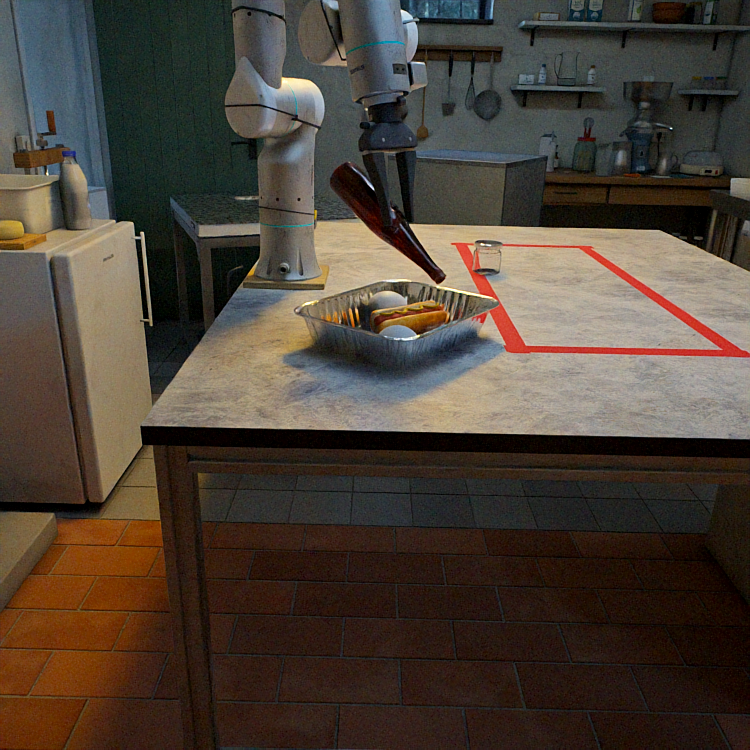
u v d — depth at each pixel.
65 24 3.631
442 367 1.126
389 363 1.102
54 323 1.993
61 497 2.209
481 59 4.415
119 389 2.326
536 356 1.184
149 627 1.764
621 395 1.034
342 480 2.462
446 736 1.483
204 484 2.416
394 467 0.937
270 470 0.940
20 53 2.808
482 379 1.081
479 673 1.648
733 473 0.940
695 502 2.380
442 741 1.471
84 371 2.050
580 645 1.740
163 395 0.996
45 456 2.154
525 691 1.601
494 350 1.208
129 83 3.657
